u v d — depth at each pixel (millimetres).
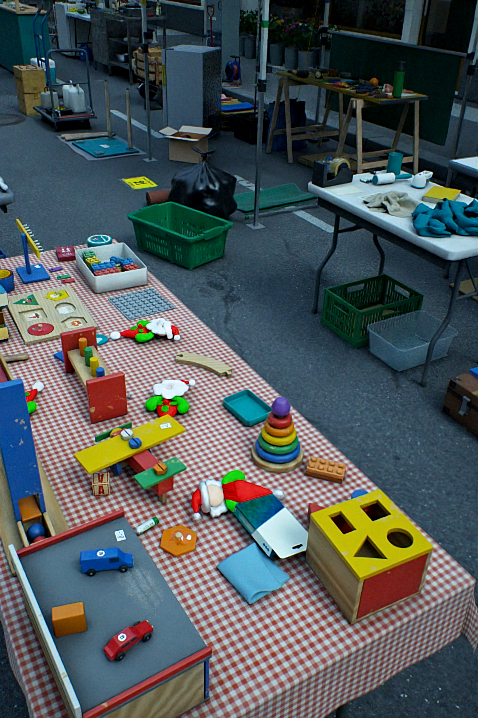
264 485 1358
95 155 6093
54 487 1336
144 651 901
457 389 2723
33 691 970
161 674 861
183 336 1873
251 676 999
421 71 5449
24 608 1091
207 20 9148
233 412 1551
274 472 1390
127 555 1021
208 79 6484
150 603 968
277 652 1035
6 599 1105
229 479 1312
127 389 1640
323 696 1063
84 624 916
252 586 1115
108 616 947
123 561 1007
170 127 6741
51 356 1763
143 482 1244
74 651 899
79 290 2105
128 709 861
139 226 4160
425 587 1149
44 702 956
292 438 1382
